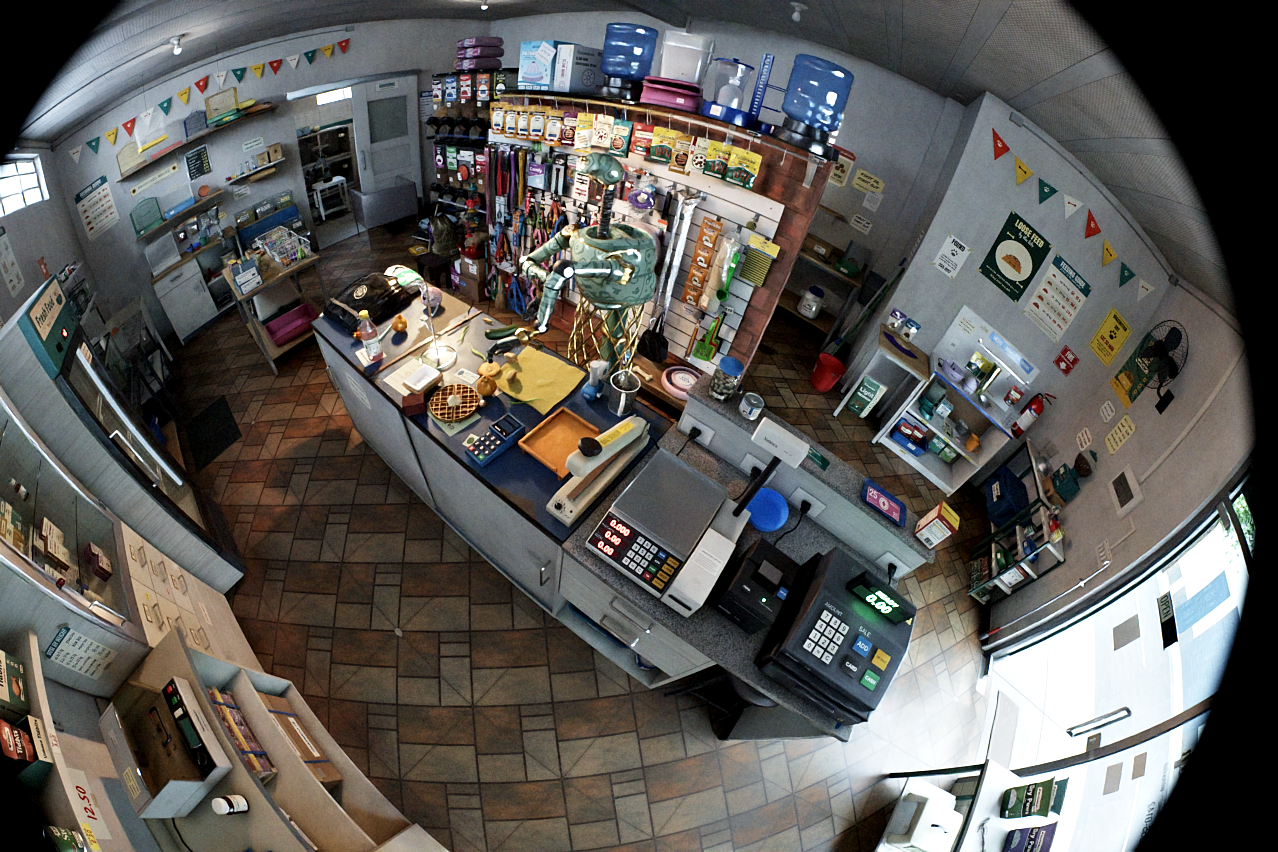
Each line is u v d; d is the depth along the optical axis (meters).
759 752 1.474
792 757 1.453
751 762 1.444
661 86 1.275
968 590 2.080
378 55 2.632
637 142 1.599
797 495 1.180
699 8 1.951
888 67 1.623
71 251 0.951
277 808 0.523
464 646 1.669
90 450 0.634
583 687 1.628
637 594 0.999
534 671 1.647
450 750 1.369
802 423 2.868
